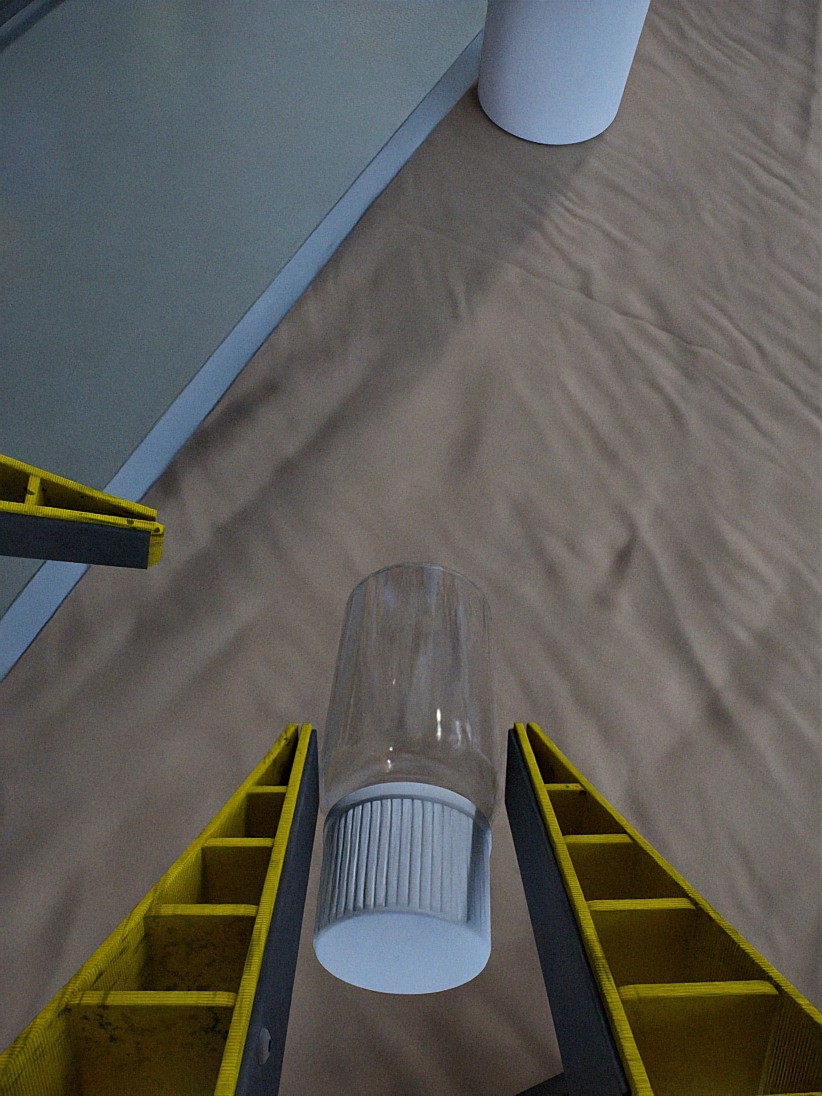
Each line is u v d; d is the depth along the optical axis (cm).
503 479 37.1
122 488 36.2
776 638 34.4
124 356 142.0
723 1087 8.4
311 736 13.8
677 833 30.8
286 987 9.8
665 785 31.6
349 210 43.9
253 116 169.6
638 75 49.8
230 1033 7.5
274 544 35.2
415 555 35.3
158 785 30.8
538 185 45.2
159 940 9.3
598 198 45.0
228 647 33.2
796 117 48.9
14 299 146.4
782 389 39.8
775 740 32.5
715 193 45.6
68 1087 8.0
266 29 182.4
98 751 31.2
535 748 13.8
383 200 44.1
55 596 33.9
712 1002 8.1
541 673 33.3
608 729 32.4
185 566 34.6
